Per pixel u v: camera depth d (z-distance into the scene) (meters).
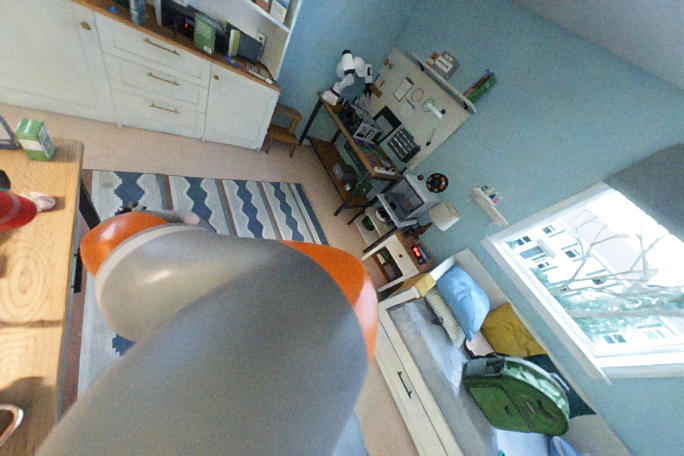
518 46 1.556
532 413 1.013
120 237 0.279
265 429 0.076
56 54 1.068
